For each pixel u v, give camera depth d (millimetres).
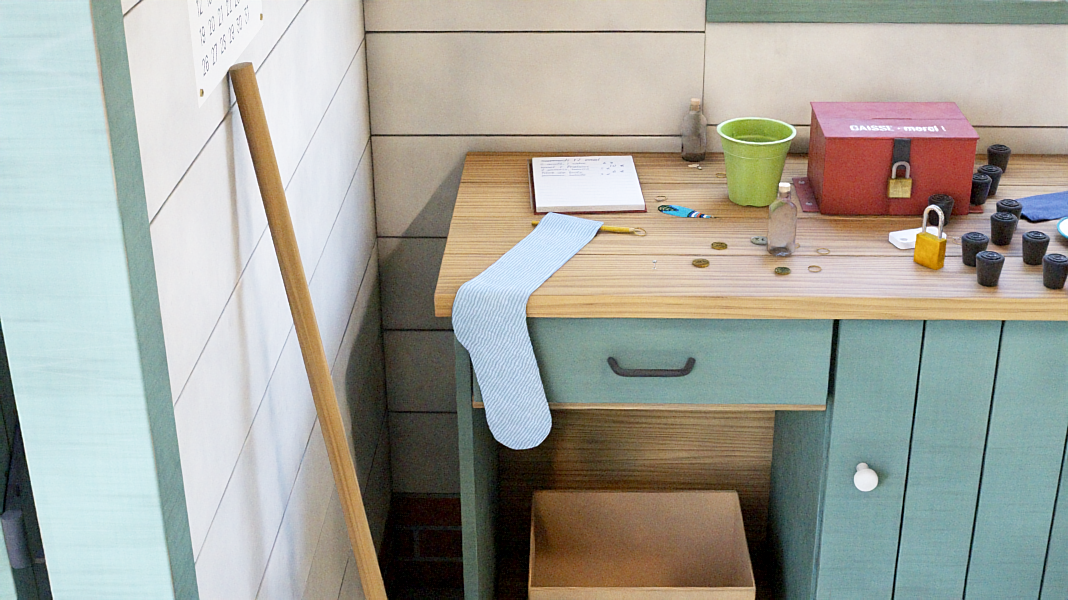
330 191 2108
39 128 1113
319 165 2020
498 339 1994
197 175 1391
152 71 1244
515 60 2417
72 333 1188
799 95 2426
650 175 2372
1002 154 2343
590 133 2466
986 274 1973
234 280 1539
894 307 1962
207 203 1428
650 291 1980
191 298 1373
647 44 2398
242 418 1579
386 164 2503
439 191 2521
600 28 2390
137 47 1202
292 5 1828
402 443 2737
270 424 1719
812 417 2216
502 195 2300
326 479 2082
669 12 2375
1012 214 2107
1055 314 1958
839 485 2112
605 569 2667
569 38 2398
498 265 2052
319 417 1666
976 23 2352
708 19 2364
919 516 2131
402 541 2831
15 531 1305
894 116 2238
